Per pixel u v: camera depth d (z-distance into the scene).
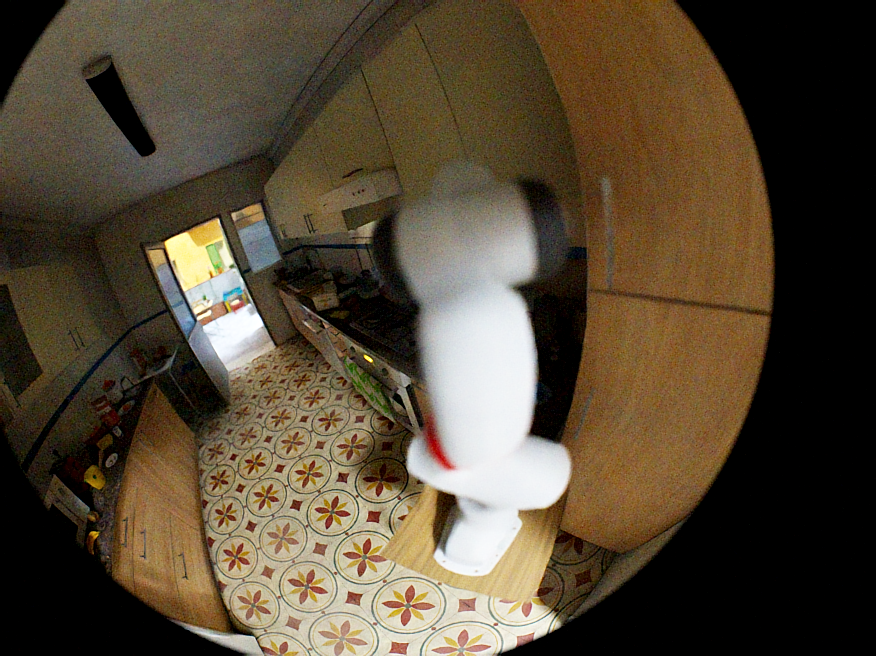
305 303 2.286
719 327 0.119
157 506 0.685
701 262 0.148
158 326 2.681
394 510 1.070
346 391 2.306
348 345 1.581
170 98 1.030
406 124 0.855
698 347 0.158
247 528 1.002
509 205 0.197
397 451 1.509
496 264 0.208
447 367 0.177
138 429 1.043
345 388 2.354
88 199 1.367
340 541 0.914
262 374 2.984
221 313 6.124
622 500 0.274
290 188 2.156
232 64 1.054
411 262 0.237
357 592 0.570
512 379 0.166
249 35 0.868
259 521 1.068
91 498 0.345
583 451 0.409
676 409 0.188
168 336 2.764
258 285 3.469
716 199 0.104
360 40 1.172
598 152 0.249
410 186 0.990
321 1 0.794
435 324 0.186
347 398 2.206
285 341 3.731
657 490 0.176
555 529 0.258
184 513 0.852
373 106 0.940
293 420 2.072
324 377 2.619
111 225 2.215
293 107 2.069
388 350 1.234
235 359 3.582
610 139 0.224
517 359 0.165
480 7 0.413
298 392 2.471
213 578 0.536
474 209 0.211
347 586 0.612
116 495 0.448
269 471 1.522
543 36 0.218
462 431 0.190
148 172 1.800
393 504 1.113
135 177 1.706
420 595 0.504
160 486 0.854
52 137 0.486
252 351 3.691
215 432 2.039
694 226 0.149
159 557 0.363
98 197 1.489
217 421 2.212
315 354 3.134
